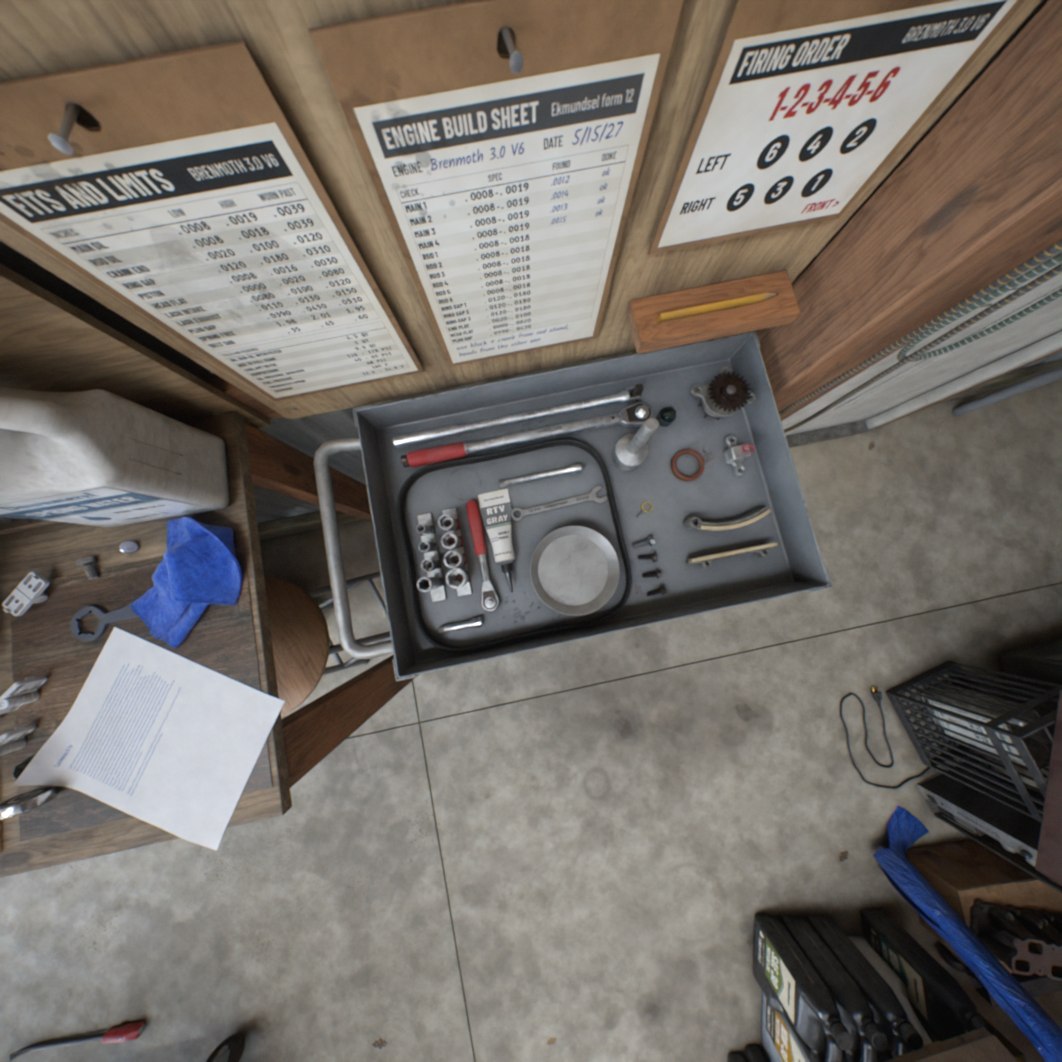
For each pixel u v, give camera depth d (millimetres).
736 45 237
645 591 599
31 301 317
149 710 482
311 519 1276
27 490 352
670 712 1339
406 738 1330
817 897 1268
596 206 325
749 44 238
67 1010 1232
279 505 1147
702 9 224
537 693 1347
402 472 622
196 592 475
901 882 1161
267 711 482
